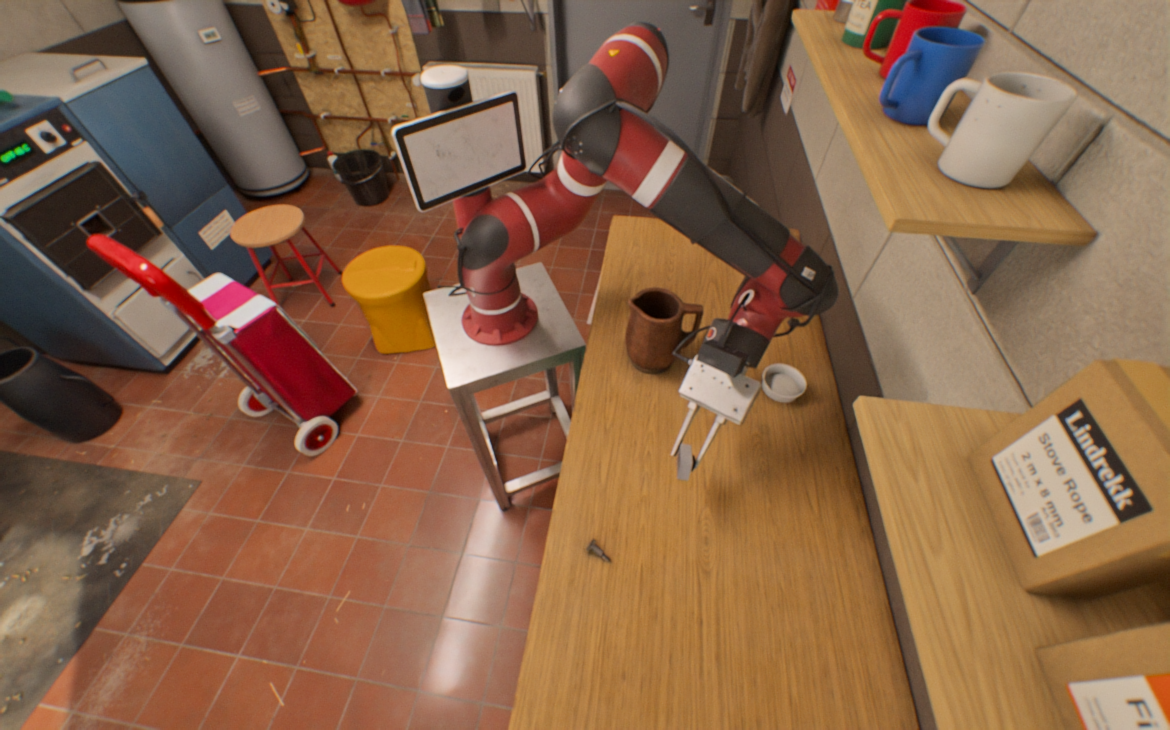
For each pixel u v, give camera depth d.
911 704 0.665
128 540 1.668
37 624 1.497
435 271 2.632
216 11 2.433
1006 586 0.366
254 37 2.777
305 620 1.499
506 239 0.930
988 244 0.622
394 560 1.616
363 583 1.569
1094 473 0.317
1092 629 0.346
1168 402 0.299
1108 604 0.357
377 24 2.607
